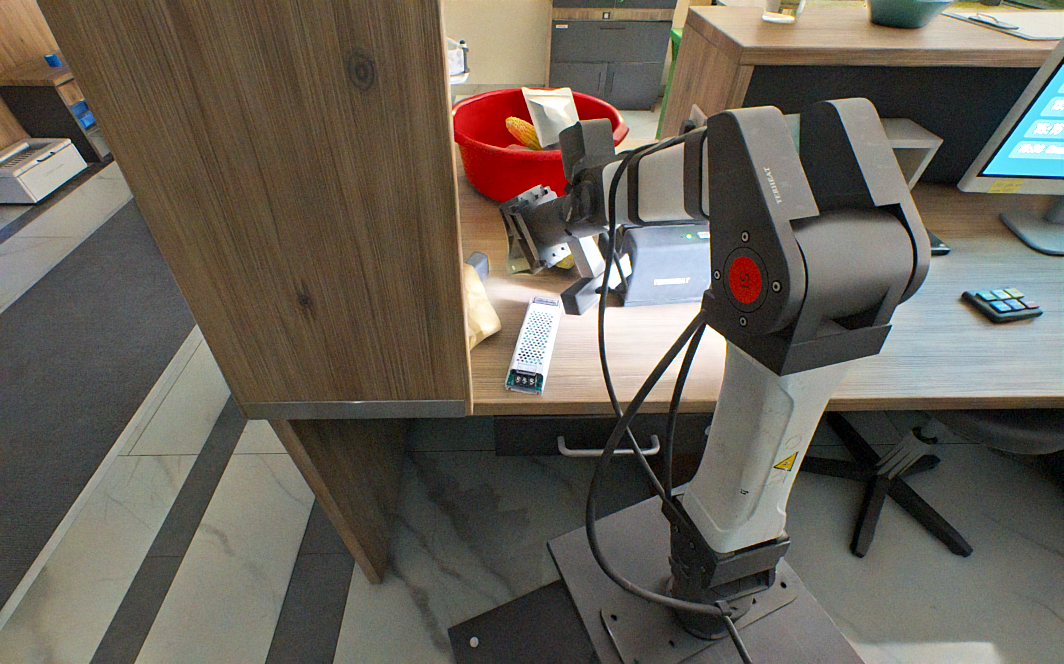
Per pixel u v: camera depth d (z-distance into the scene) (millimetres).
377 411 606
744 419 317
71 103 2950
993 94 987
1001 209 1035
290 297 503
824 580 1181
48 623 1093
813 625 471
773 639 462
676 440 711
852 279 240
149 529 1251
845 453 1443
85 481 1341
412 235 464
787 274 231
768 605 474
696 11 989
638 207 404
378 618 1109
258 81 380
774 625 471
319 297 504
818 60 808
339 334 534
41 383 1594
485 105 1121
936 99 992
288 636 1080
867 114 260
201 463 1391
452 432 1479
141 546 1219
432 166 424
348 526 926
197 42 363
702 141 300
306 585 1158
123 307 1872
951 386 671
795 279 231
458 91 3694
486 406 644
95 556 1200
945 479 1385
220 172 422
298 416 608
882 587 1172
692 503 391
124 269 2048
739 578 428
